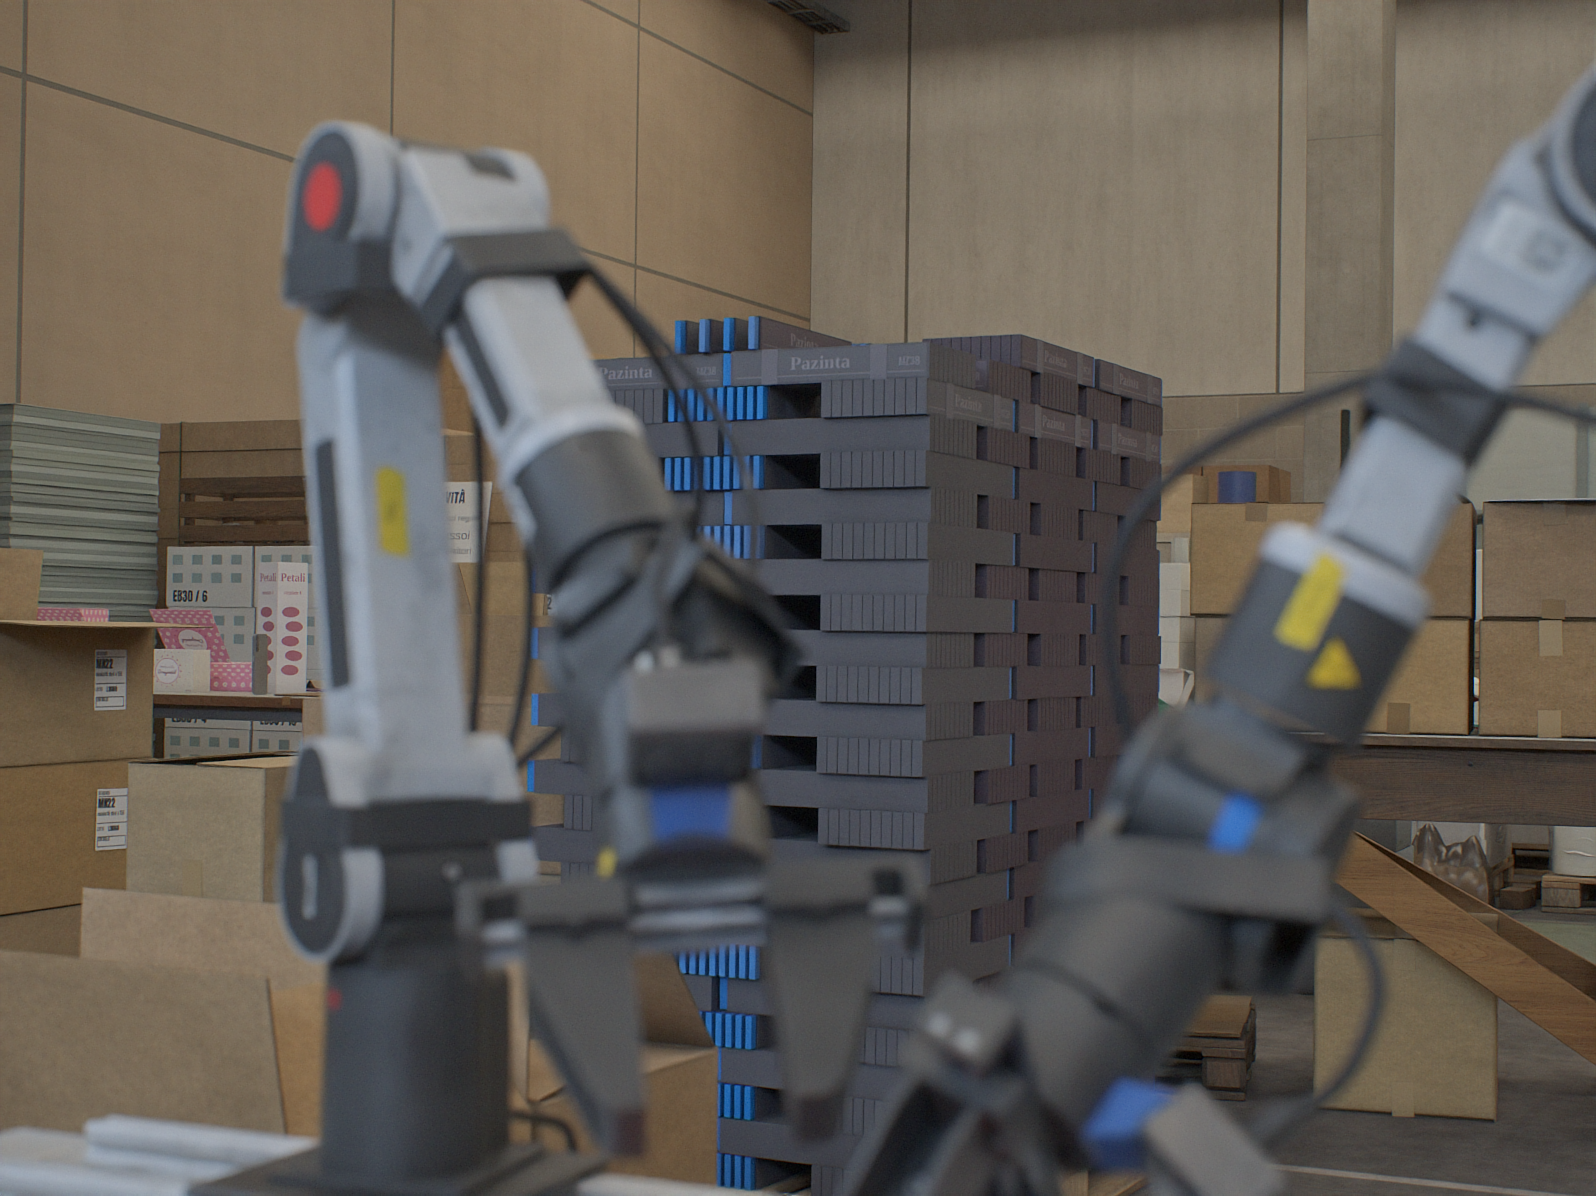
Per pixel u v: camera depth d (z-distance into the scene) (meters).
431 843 0.975
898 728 3.781
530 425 0.900
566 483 0.876
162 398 9.921
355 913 0.949
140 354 9.793
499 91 12.348
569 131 13.015
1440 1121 5.236
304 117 10.810
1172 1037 0.736
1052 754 4.252
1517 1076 5.794
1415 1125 5.189
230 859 4.526
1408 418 0.757
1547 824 5.128
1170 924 0.737
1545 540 5.153
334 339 1.004
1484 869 9.408
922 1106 0.696
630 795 0.777
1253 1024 5.837
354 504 0.994
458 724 1.007
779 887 0.752
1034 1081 0.699
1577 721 5.129
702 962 3.931
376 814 0.958
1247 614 0.772
